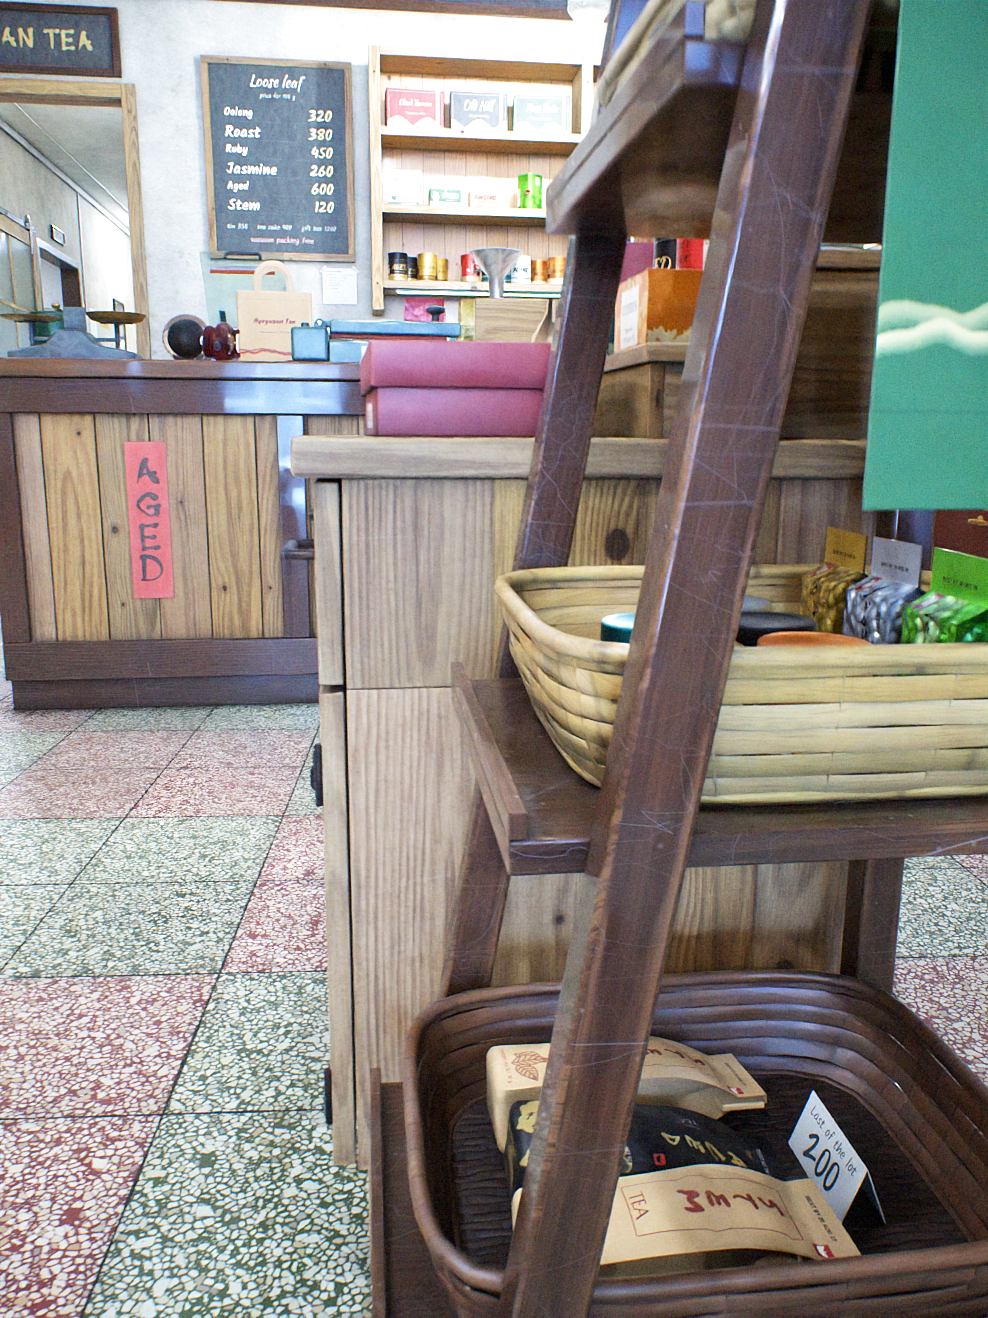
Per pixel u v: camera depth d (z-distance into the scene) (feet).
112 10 13.825
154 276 14.615
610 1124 1.375
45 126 22.400
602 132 1.608
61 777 7.254
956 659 1.420
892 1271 1.618
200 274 14.684
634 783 1.280
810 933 2.905
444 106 14.597
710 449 1.207
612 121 1.544
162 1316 2.831
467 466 2.497
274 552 8.925
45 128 22.548
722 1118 2.315
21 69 13.834
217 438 8.676
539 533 2.253
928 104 1.087
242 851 5.988
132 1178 3.355
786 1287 1.785
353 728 2.621
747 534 1.233
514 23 14.527
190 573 8.872
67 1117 3.652
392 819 2.683
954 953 4.853
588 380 2.199
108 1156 3.456
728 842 1.418
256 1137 3.554
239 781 7.193
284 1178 3.359
